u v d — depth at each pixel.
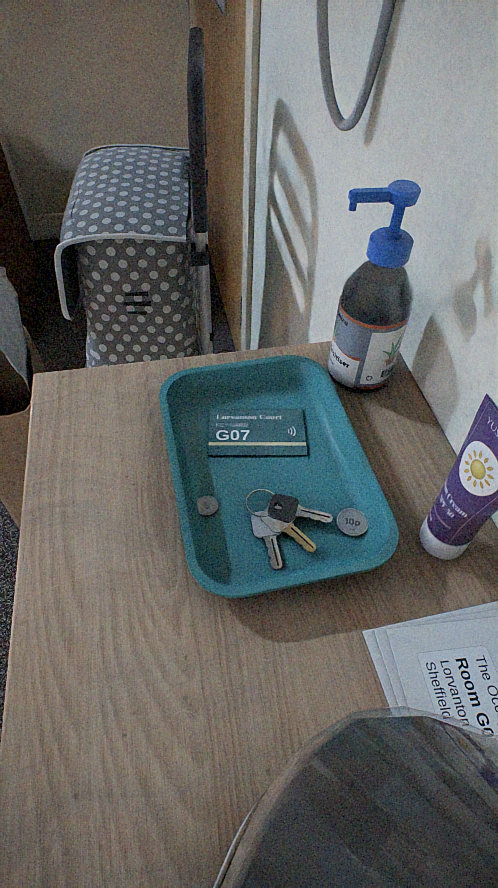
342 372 0.499
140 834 0.297
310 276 0.831
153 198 0.877
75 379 0.518
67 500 0.431
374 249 0.416
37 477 0.444
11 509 1.262
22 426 1.073
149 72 1.850
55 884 0.283
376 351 0.468
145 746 0.323
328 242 0.728
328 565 0.394
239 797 0.308
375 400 0.509
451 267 0.440
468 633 0.366
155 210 0.855
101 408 0.495
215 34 1.373
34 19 1.691
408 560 0.404
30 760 0.318
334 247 0.708
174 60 1.838
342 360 0.490
